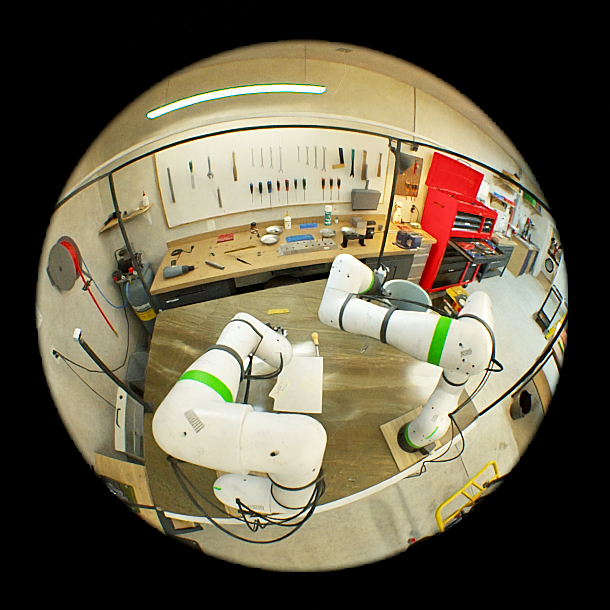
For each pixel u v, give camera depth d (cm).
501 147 148.7
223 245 175.2
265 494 43.8
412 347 47.5
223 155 138.7
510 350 192.4
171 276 140.8
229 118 43.1
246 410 30.3
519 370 166.8
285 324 126.0
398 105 128.2
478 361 35.1
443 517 72.8
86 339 100.1
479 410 146.2
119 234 148.5
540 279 349.2
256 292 146.2
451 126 142.3
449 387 64.4
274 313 131.5
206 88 88.4
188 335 118.3
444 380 66.5
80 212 86.6
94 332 112.9
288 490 29.9
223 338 54.9
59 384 53.0
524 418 115.5
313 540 81.5
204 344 114.2
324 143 151.9
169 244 176.1
